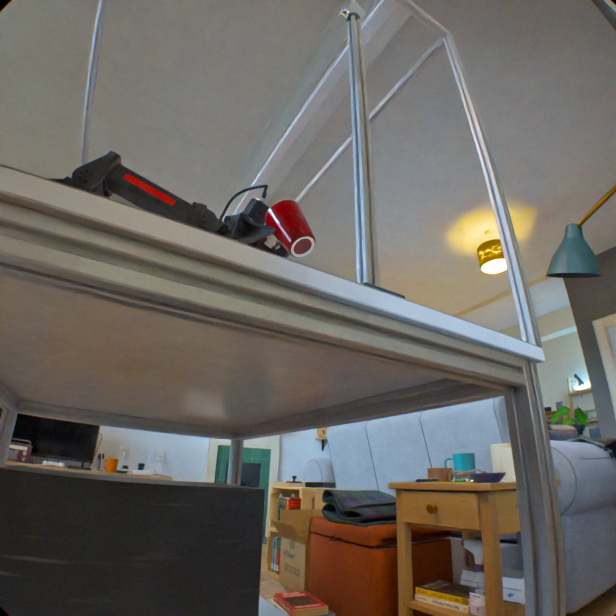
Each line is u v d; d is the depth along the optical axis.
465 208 3.352
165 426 1.285
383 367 0.569
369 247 0.445
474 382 0.482
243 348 0.504
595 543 1.163
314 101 1.112
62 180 0.692
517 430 0.489
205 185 3.189
